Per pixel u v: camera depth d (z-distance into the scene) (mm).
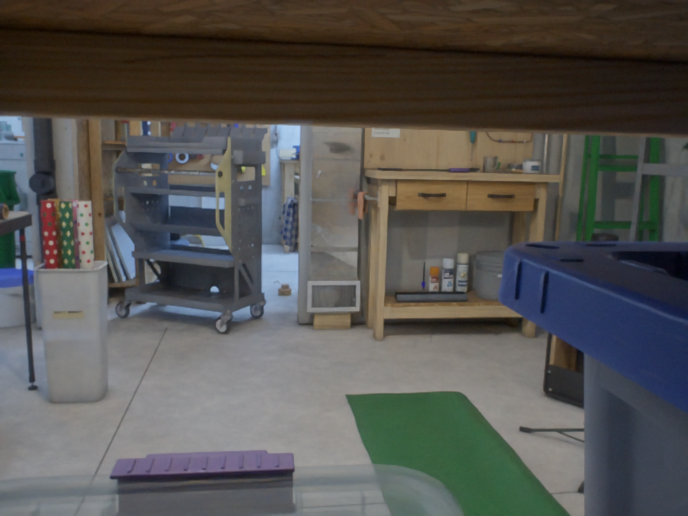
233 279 3629
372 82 396
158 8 303
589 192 3372
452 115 407
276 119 392
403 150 3340
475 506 1701
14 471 1834
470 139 3357
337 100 395
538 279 336
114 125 4312
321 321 3377
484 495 1756
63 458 1918
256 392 2482
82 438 2052
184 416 2241
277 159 6313
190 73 379
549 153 3478
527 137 3425
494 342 3233
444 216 3457
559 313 314
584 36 345
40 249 3104
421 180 3067
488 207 3141
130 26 349
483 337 3318
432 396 2462
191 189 3649
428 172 3033
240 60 382
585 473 378
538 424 2250
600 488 358
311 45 387
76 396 2331
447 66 401
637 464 335
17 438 2041
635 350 253
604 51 391
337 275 3343
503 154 3423
